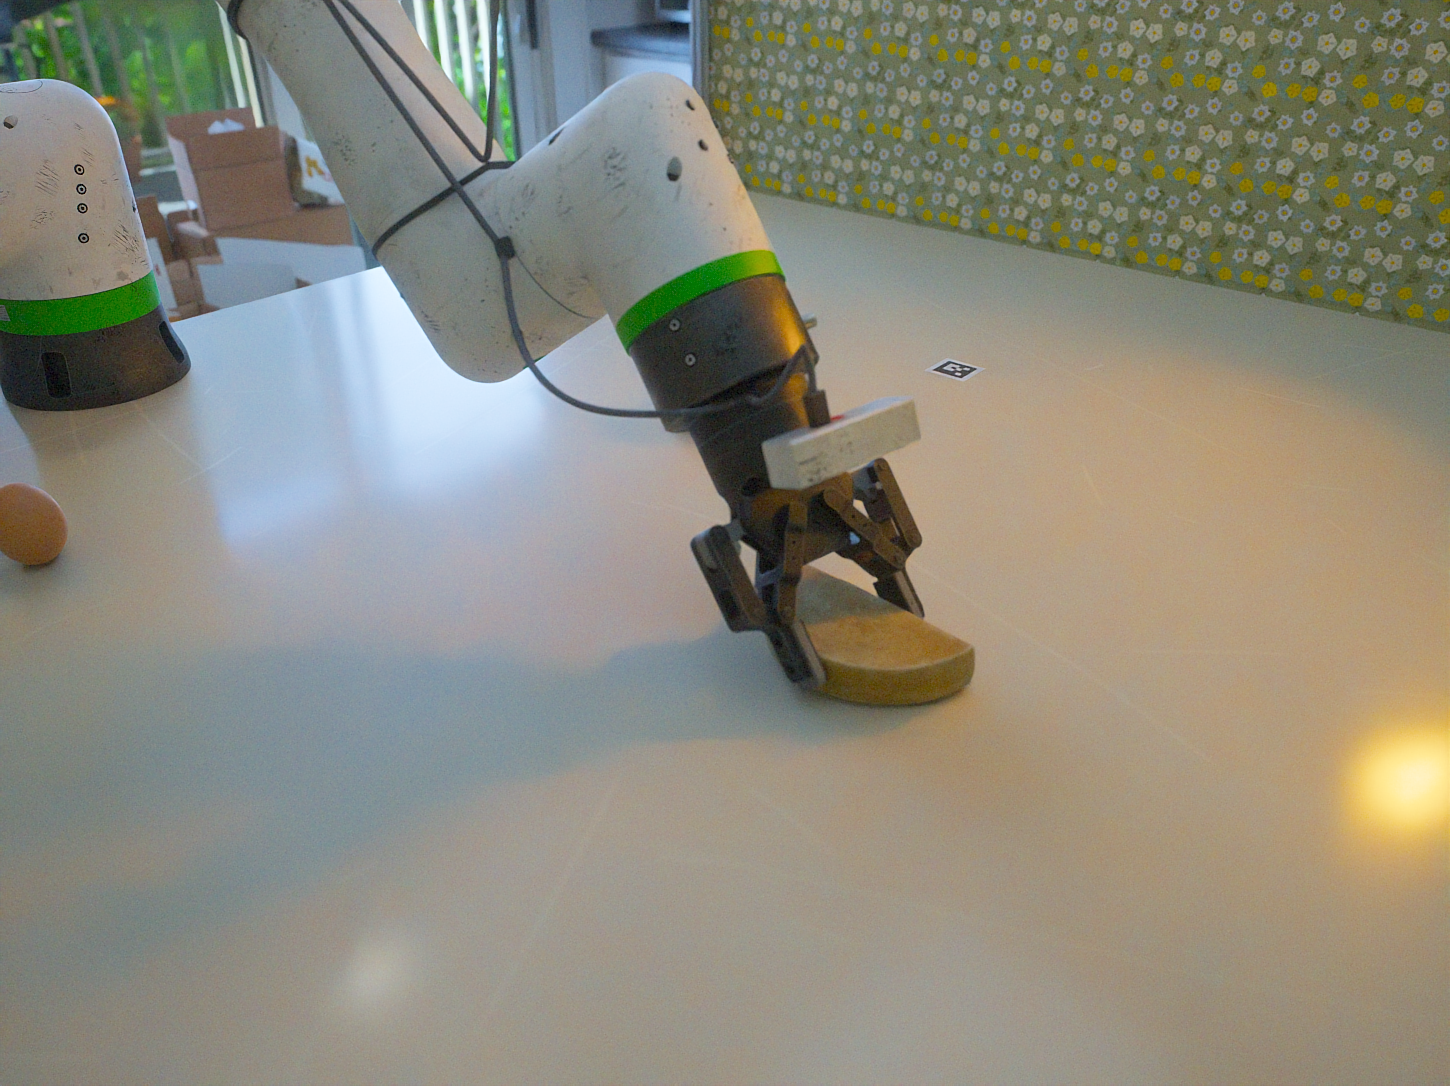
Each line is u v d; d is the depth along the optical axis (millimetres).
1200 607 707
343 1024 447
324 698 625
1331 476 863
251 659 655
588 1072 430
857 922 492
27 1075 428
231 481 848
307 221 2383
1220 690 634
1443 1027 448
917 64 1393
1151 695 630
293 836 535
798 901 502
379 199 659
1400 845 533
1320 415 962
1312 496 835
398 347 1091
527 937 484
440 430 928
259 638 673
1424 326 1149
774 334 605
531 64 2931
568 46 2941
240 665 650
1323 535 785
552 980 466
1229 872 518
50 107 885
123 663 651
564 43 2928
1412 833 540
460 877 513
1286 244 1202
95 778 568
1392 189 1119
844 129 1498
